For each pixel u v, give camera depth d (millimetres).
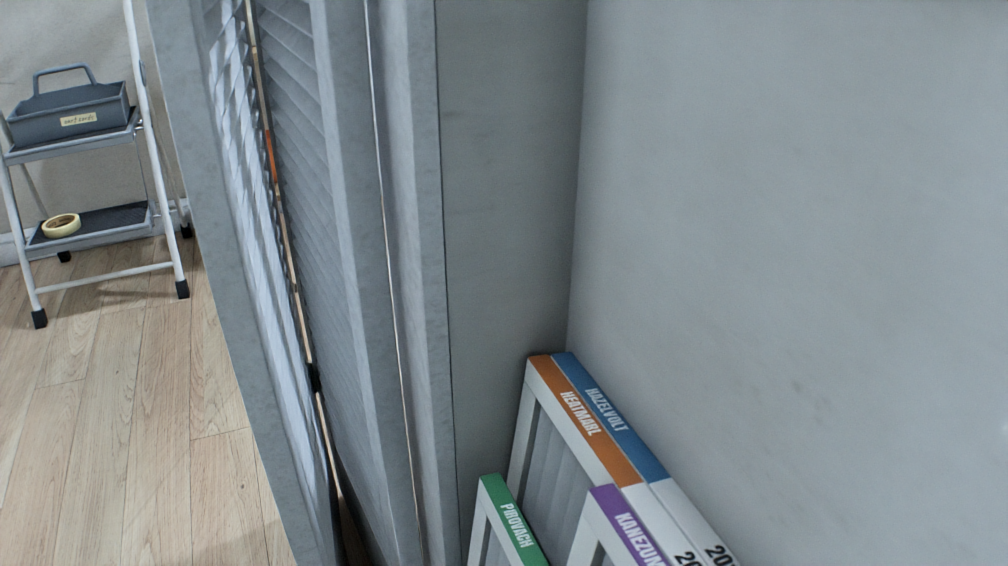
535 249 475
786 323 289
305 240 703
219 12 516
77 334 1539
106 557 995
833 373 266
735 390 335
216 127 415
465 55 380
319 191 564
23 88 1627
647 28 340
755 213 294
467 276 464
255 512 1095
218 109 430
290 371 703
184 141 401
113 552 1005
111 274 1606
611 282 442
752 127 283
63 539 1017
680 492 403
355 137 444
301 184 643
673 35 321
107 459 1185
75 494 1105
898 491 241
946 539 221
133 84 1753
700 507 388
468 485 585
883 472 248
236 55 598
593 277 466
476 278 468
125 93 1608
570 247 486
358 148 449
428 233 434
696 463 384
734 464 347
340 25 401
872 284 238
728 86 291
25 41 1568
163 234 2010
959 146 191
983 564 205
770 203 283
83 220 1568
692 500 396
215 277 458
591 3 387
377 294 518
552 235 474
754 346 313
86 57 1661
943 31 185
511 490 583
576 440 455
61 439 1224
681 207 348
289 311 803
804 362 282
